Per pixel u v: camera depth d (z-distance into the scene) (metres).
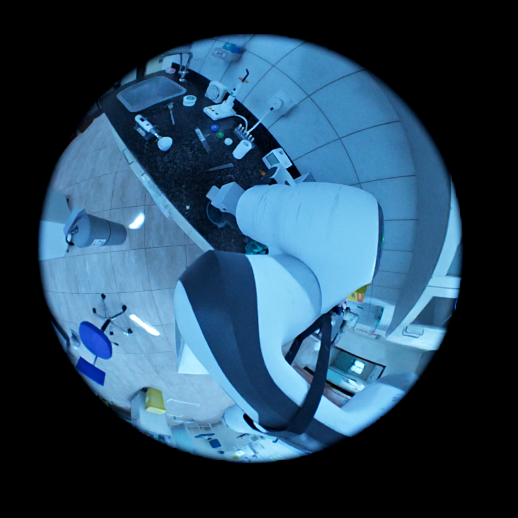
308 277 0.105
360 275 0.069
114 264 0.756
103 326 0.469
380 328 0.911
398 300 0.477
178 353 0.453
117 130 0.159
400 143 0.113
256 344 0.051
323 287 0.103
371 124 0.153
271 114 0.356
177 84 0.212
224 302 0.056
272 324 0.063
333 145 0.326
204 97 0.313
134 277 0.873
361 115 0.154
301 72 0.124
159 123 0.254
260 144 0.486
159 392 0.744
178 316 0.066
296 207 0.098
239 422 0.109
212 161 0.387
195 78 0.233
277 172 0.167
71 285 0.368
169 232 1.051
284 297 0.078
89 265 0.571
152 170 0.286
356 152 0.281
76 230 0.223
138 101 0.207
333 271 0.089
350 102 0.139
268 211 0.131
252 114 0.389
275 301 0.073
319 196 0.085
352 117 0.184
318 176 0.485
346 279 0.081
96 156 0.435
